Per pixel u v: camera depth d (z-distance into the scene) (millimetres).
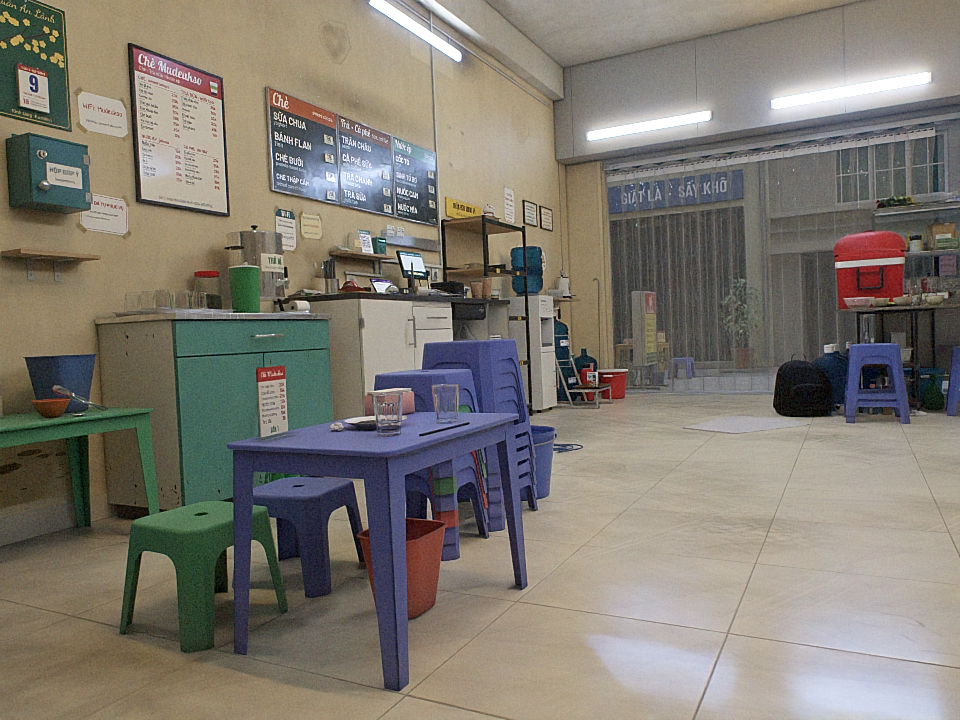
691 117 6682
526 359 5955
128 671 1504
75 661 1562
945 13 5760
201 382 2746
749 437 4225
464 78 5650
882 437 4036
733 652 1474
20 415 2472
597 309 7518
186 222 3252
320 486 2039
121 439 2817
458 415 1908
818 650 1467
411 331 3859
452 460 2159
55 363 2435
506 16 6036
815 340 11540
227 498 2846
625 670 1415
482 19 5687
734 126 6539
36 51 2663
